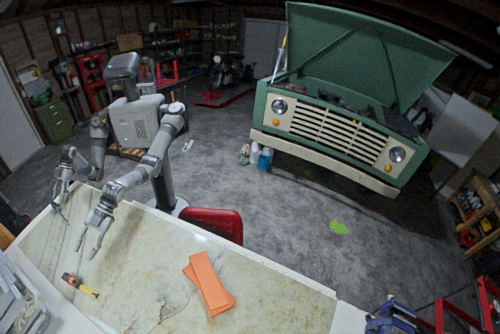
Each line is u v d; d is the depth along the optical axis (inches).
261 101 66.24
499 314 18.09
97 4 84.74
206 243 29.01
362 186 82.49
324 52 53.17
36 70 88.12
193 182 90.02
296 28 47.39
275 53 175.20
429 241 69.02
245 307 23.89
